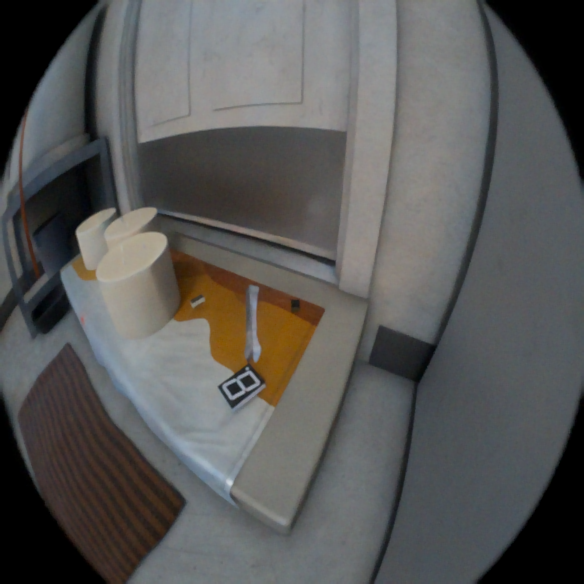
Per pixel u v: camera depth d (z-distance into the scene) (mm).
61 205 807
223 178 538
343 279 430
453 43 171
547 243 85
